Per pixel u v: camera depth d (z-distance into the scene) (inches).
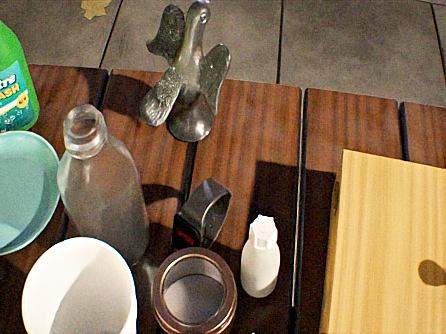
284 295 21.71
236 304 21.54
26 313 15.69
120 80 27.73
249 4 76.26
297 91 27.26
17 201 23.75
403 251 19.49
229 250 22.77
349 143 25.61
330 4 76.47
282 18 74.96
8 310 21.25
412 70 69.86
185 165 25.06
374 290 18.73
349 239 19.81
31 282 16.32
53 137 25.90
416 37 73.26
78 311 19.19
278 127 26.09
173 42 23.72
